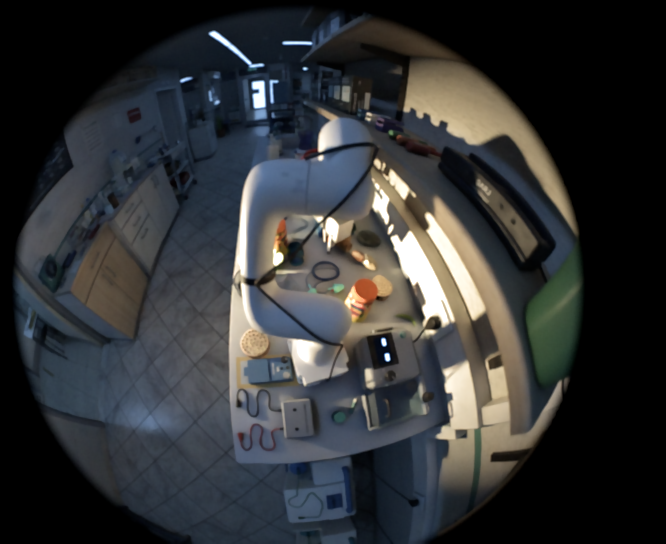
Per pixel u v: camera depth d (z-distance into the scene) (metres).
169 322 1.537
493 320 0.117
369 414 0.427
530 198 0.140
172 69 1.339
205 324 1.540
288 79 4.338
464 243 0.150
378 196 0.687
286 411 0.423
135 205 1.383
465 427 0.265
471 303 0.369
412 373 0.409
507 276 0.116
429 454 0.391
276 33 0.947
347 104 0.454
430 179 0.201
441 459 0.357
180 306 1.625
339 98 0.499
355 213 0.235
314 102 0.731
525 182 0.138
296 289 0.653
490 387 0.268
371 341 0.460
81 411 0.863
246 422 0.436
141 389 1.187
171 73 1.398
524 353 0.076
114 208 1.119
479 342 0.334
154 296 1.679
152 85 1.167
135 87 0.819
